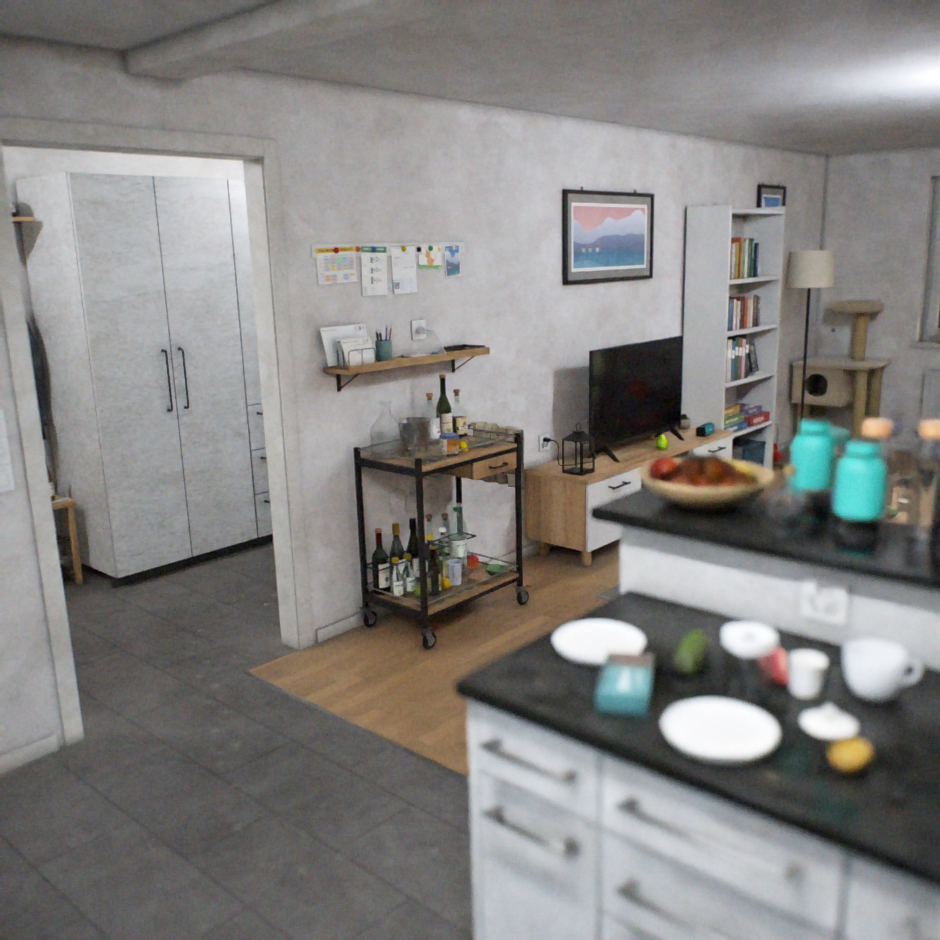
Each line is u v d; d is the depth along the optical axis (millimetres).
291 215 3648
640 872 1497
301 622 3960
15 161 4651
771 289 6377
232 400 5091
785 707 1550
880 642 1610
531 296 4837
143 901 2449
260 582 4823
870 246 7283
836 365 7114
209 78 3306
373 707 3462
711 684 1638
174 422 4845
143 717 3434
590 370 4965
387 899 2432
